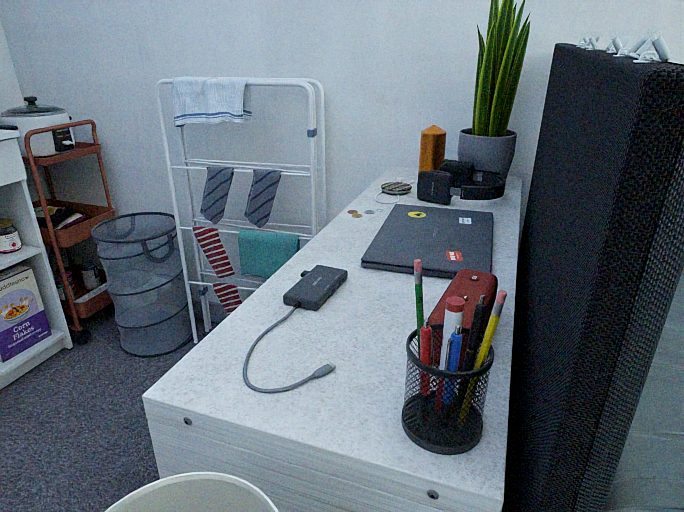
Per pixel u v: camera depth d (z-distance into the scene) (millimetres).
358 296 738
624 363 322
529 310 759
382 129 1510
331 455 466
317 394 535
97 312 2168
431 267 788
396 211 1042
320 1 1423
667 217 278
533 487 433
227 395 534
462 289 621
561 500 379
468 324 546
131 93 1785
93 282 2101
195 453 543
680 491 564
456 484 428
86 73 1819
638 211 279
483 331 610
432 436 475
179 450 552
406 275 803
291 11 1464
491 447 466
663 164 265
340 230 992
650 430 650
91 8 1701
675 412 681
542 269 648
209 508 415
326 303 719
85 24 1736
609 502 565
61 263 1802
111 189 2010
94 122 1841
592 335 318
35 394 1672
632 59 340
